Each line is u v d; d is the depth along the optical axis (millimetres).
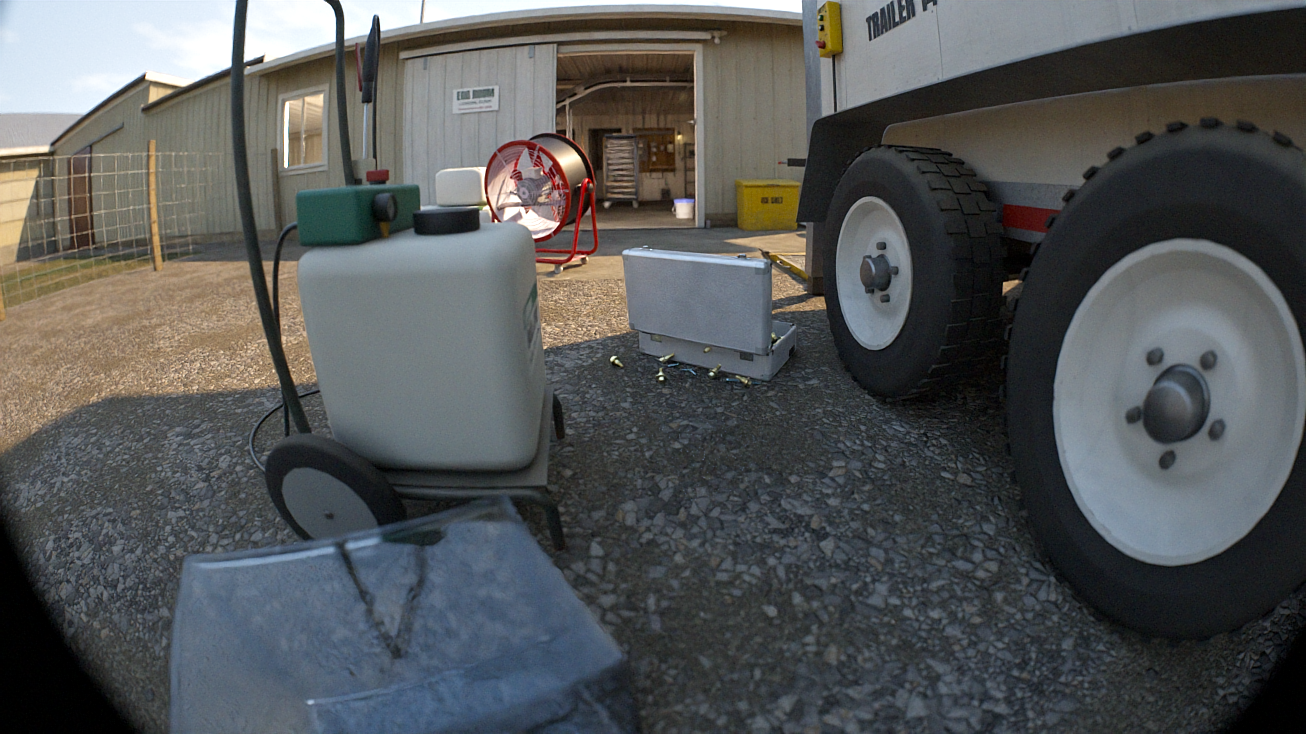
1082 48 367
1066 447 421
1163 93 380
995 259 759
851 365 1147
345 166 708
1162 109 388
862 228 1174
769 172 5171
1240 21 133
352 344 473
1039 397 487
